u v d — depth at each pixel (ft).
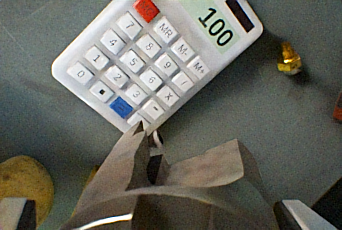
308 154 1.215
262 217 0.215
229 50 0.863
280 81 1.028
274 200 1.280
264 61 0.978
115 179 0.221
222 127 1.047
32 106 0.846
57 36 0.786
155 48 0.804
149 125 0.918
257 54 0.961
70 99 0.866
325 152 1.235
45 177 0.813
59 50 0.802
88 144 0.942
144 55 0.814
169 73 0.845
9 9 0.732
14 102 0.829
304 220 0.234
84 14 0.780
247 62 0.964
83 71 0.789
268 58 0.978
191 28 0.809
